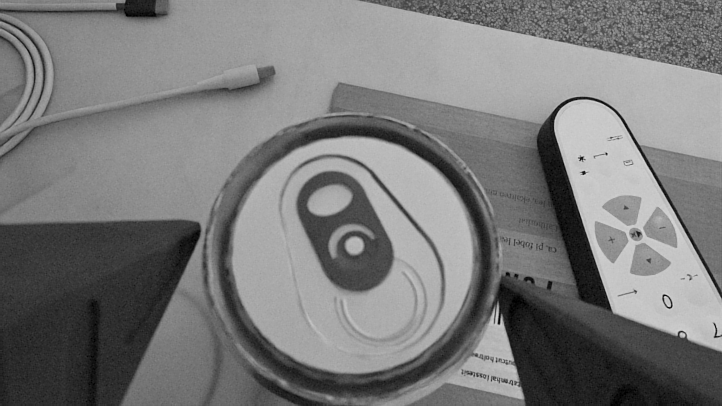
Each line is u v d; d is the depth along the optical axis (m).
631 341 0.063
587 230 0.224
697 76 0.284
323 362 0.081
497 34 0.287
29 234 0.060
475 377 0.220
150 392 0.216
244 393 0.217
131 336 0.067
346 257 0.087
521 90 0.275
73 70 0.265
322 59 0.275
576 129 0.242
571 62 0.283
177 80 0.267
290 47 0.277
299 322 0.083
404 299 0.086
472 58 0.281
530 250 0.241
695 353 0.063
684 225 0.227
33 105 0.254
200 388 0.217
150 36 0.275
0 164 0.246
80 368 0.053
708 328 0.210
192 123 0.259
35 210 0.239
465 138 0.259
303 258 0.088
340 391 0.081
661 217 0.228
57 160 0.248
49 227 0.066
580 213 0.227
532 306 0.083
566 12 1.234
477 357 0.223
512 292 0.092
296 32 0.280
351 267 0.087
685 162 0.261
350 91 0.265
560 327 0.073
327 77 0.272
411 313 0.085
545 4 1.239
